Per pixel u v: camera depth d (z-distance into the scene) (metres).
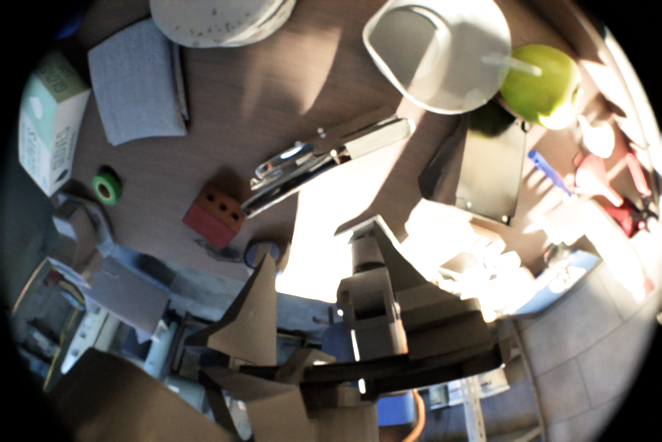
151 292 1.626
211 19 0.120
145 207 0.335
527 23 0.139
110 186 0.279
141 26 0.141
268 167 0.287
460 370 0.076
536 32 0.143
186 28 0.121
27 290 0.284
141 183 0.302
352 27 0.179
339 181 0.306
